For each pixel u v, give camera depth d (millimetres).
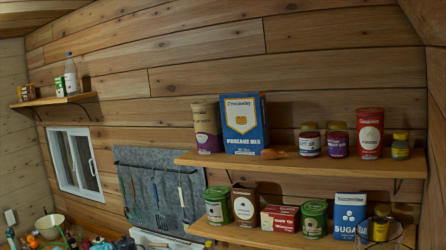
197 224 1311
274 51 1174
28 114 2142
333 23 1043
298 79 1156
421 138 975
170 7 1353
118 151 1713
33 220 2133
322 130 1154
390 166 870
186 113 1437
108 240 1966
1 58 1912
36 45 1982
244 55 1240
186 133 1463
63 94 1678
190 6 1303
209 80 1341
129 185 1734
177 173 1529
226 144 1200
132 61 1532
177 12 1341
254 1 1164
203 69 1343
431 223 634
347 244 1015
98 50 1645
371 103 1042
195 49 1340
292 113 1197
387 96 1009
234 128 1169
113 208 1894
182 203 1470
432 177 725
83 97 1635
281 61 1172
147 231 1724
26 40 2053
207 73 1338
